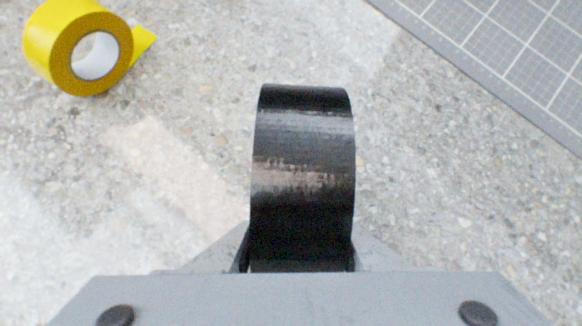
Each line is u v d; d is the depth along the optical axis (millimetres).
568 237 268
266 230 106
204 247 244
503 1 322
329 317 57
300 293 63
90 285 66
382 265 97
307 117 112
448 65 301
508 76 300
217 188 256
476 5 318
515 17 318
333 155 106
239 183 258
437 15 311
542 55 309
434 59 302
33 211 241
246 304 61
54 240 237
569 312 253
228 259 102
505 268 257
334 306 60
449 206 267
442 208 266
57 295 228
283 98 118
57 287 229
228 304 61
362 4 311
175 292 64
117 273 235
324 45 296
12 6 282
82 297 63
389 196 265
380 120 282
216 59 284
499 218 267
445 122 286
